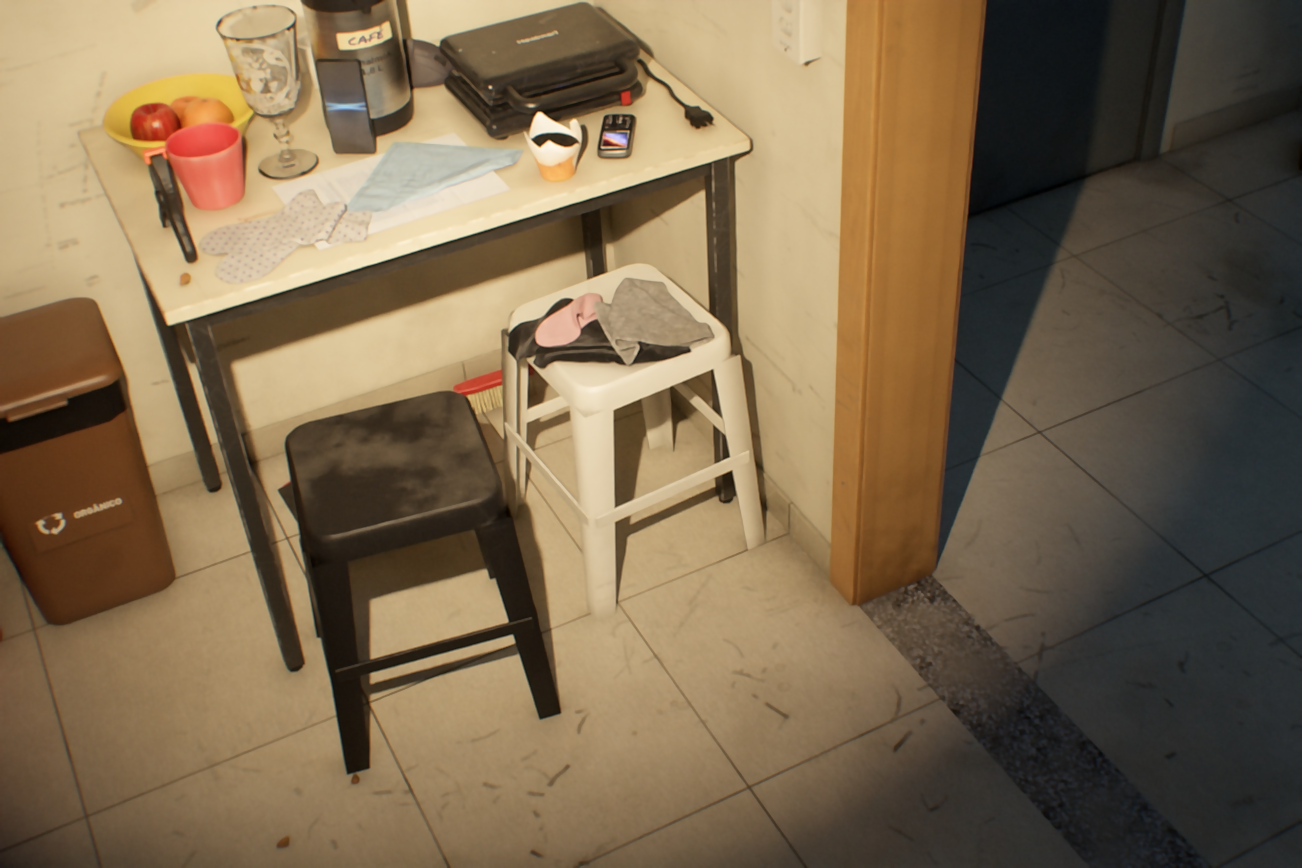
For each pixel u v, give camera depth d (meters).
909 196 2.141
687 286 2.831
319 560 2.164
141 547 2.637
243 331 2.820
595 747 2.403
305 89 2.549
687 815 2.296
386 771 2.385
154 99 2.462
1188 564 2.657
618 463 2.933
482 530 2.213
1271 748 2.345
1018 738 2.381
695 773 2.356
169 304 2.068
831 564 2.629
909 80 2.025
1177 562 2.662
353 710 2.317
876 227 2.144
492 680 2.521
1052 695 2.444
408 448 2.284
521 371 2.654
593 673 2.523
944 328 2.327
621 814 2.303
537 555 2.746
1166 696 2.433
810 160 2.251
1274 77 3.795
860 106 2.053
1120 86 3.558
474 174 2.284
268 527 2.835
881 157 2.076
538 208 2.242
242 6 2.491
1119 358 3.120
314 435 2.317
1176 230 3.480
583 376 2.402
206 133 2.267
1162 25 3.500
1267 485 2.805
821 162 2.224
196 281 2.109
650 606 2.636
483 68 2.332
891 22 1.958
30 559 2.547
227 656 2.588
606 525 2.518
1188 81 3.655
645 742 2.407
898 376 2.338
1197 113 3.734
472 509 2.186
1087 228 3.503
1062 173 3.627
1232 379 3.051
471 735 2.433
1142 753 2.348
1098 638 2.534
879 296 2.222
